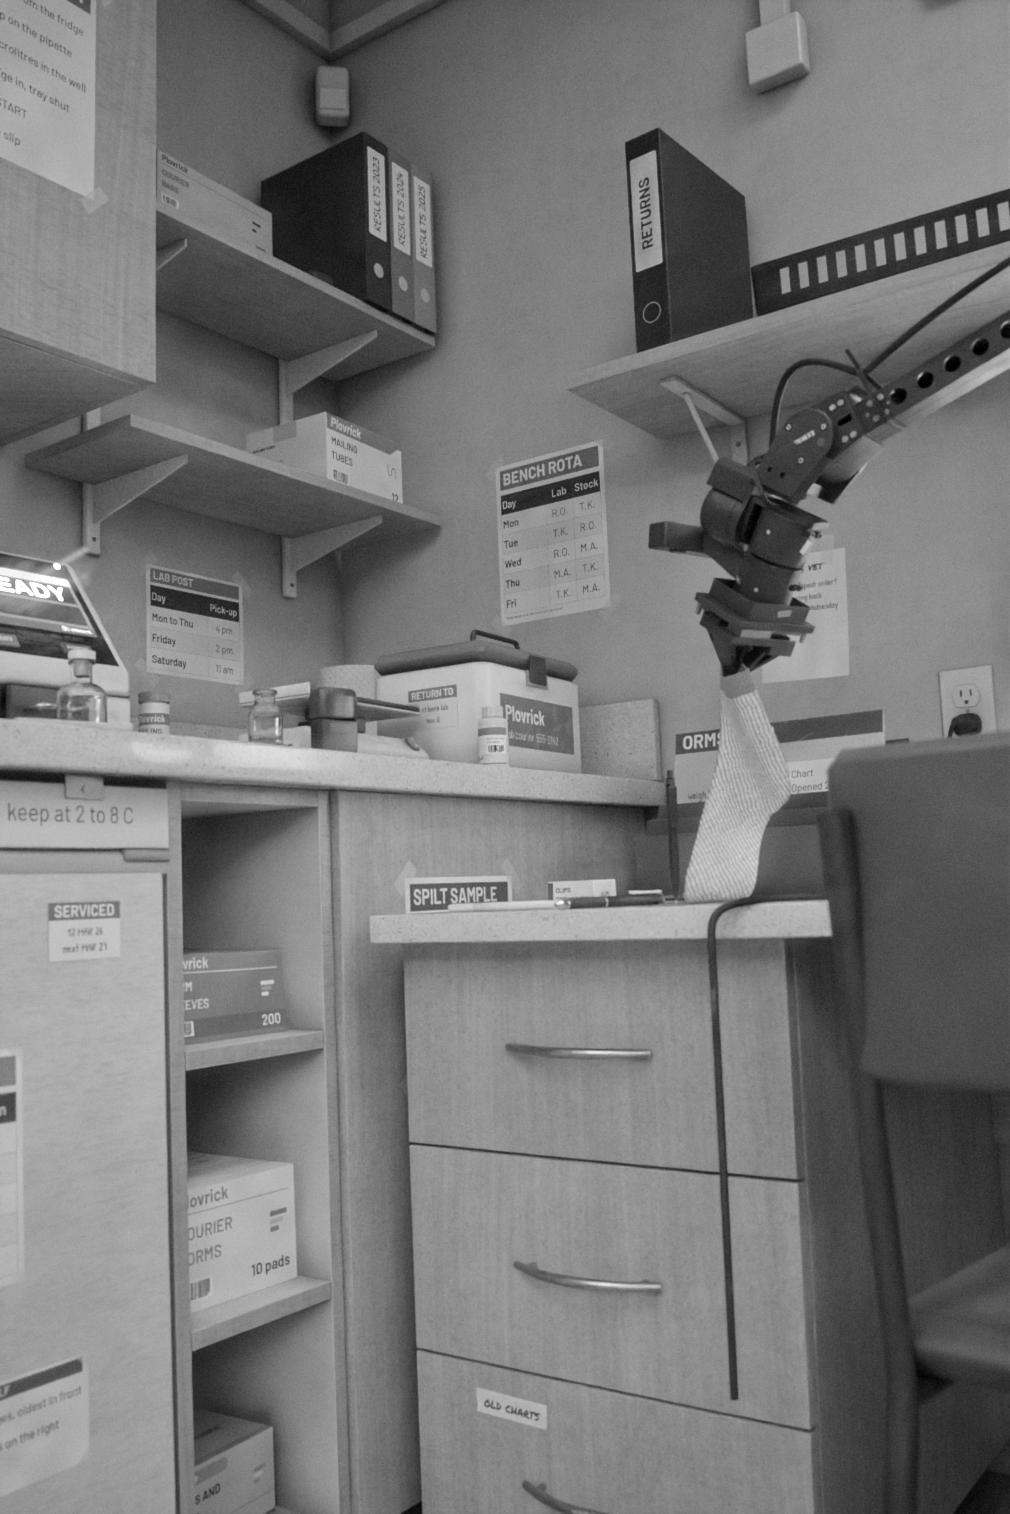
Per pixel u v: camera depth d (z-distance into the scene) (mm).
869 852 801
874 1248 799
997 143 1729
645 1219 1234
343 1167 1388
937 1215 1434
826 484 1259
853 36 1860
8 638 1394
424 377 2296
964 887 757
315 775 1353
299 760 1336
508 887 1664
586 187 2119
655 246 1729
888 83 1825
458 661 1759
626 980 1263
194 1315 1258
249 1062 1452
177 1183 1213
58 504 1893
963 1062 752
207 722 2088
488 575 2184
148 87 1668
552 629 2102
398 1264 1432
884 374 1770
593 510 2069
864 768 806
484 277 2232
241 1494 1333
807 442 1197
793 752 1700
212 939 1500
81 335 1548
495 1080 1345
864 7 1853
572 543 2088
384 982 1459
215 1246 1294
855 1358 1216
